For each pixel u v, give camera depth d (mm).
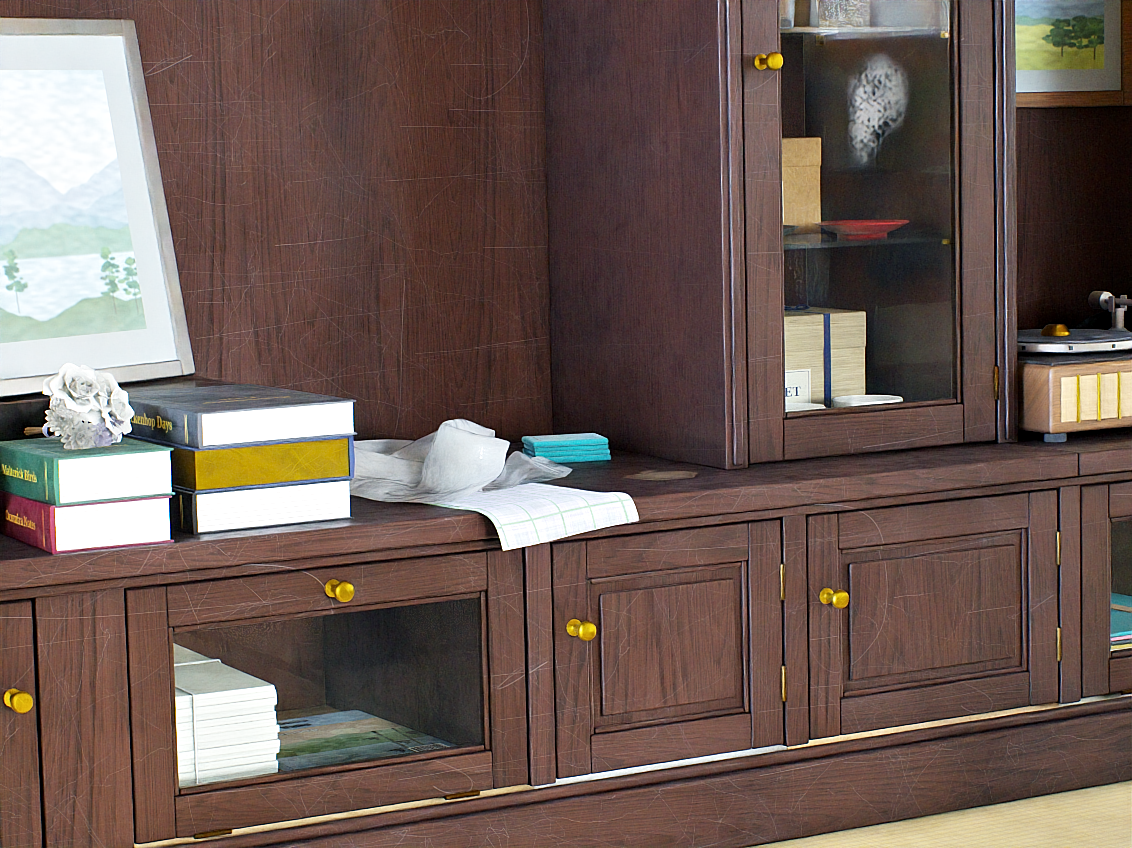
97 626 2870
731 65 3324
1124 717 3527
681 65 3394
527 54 3670
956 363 3540
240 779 2972
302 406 2993
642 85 3474
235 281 3495
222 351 3494
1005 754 3438
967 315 3535
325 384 3567
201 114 3455
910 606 3383
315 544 2964
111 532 2867
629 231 3527
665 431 3488
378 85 3569
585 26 3582
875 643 3362
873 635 3359
